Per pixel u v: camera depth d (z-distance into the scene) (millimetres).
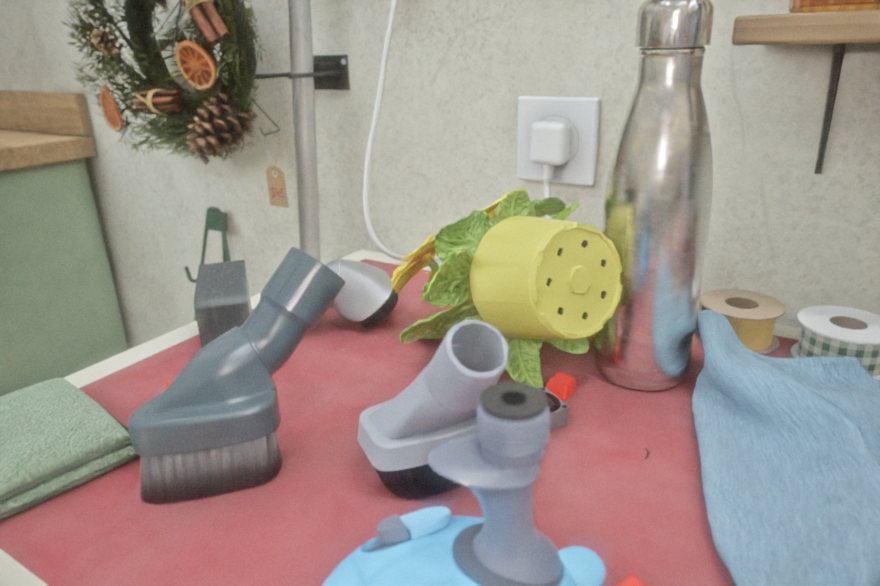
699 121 392
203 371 350
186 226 1007
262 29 792
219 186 933
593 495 351
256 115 791
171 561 313
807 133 517
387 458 330
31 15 1050
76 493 364
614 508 340
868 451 324
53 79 1076
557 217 484
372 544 274
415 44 683
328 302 384
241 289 500
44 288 1048
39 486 355
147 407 351
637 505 342
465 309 473
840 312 495
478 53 648
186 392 347
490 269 419
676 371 446
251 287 968
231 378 353
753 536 300
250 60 779
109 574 306
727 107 542
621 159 411
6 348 1013
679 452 385
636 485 357
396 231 781
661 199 399
